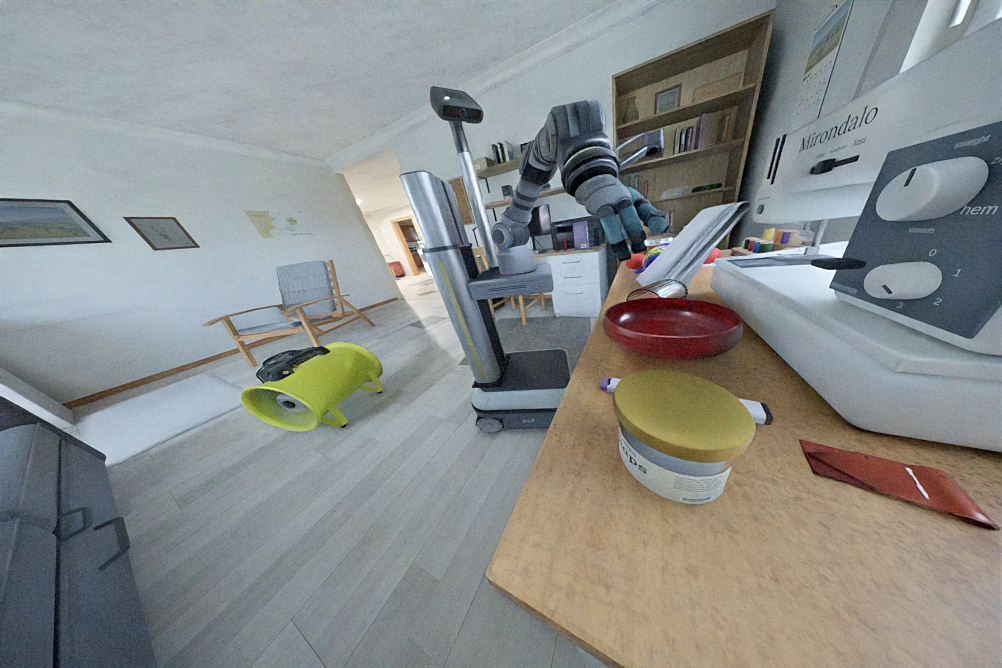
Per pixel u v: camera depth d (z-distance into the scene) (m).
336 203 3.227
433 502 0.736
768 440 0.165
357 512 0.739
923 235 0.137
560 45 1.666
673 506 0.136
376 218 7.079
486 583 0.545
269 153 2.607
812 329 0.195
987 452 0.140
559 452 0.179
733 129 1.540
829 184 0.239
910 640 0.086
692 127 1.483
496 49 1.671
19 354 1.592
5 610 0.360
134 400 1.709
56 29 1.162
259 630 0.523
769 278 0.289
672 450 0.109
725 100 1.386
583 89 1.758
